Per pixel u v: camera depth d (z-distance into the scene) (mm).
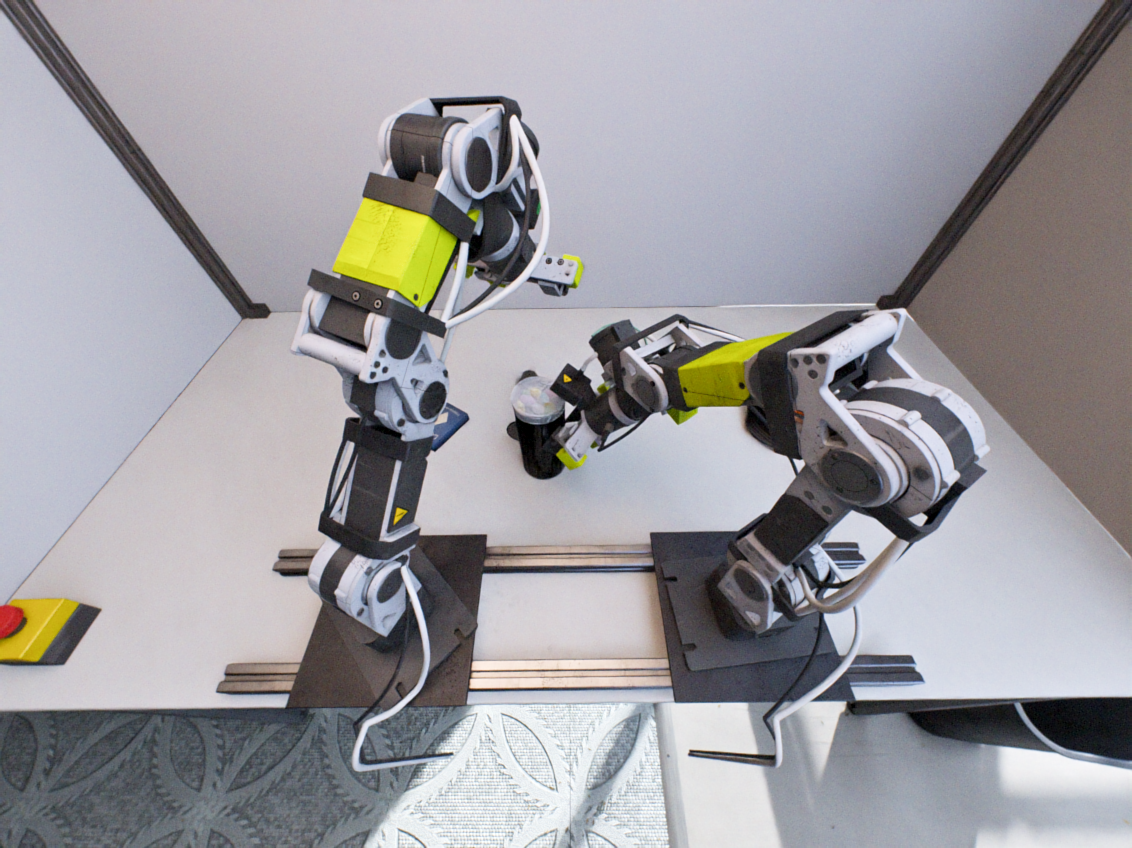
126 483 671
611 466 685
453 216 308
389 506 376
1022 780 1004
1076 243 636
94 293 659
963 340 819
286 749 1054
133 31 592
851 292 951
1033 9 583
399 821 966
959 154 728
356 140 702
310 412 769
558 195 776
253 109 666
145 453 710
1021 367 715
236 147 708
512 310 974
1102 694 476
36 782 1016
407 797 993
